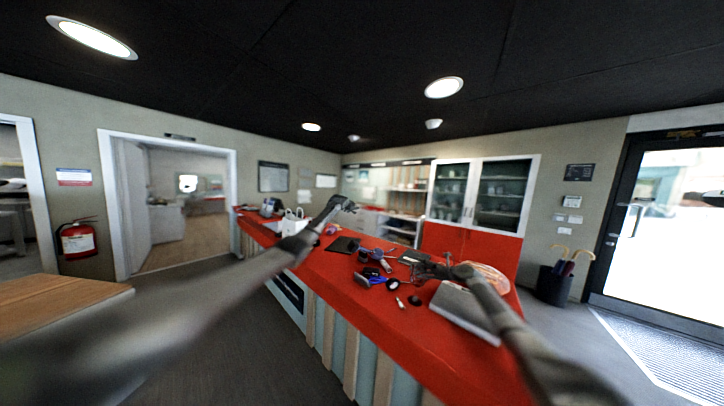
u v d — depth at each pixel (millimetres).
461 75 953
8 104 1137
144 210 2135
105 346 130
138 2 623
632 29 648
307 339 890
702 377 959
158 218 2493
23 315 584
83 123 1354
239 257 2046
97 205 1453
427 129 1870
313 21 669
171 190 4268
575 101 1175
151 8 643
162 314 169
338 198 670
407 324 518
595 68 858
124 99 1431
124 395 142
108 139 1444
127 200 1657
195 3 618
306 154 3035
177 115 1746
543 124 1599
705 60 780
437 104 1297
